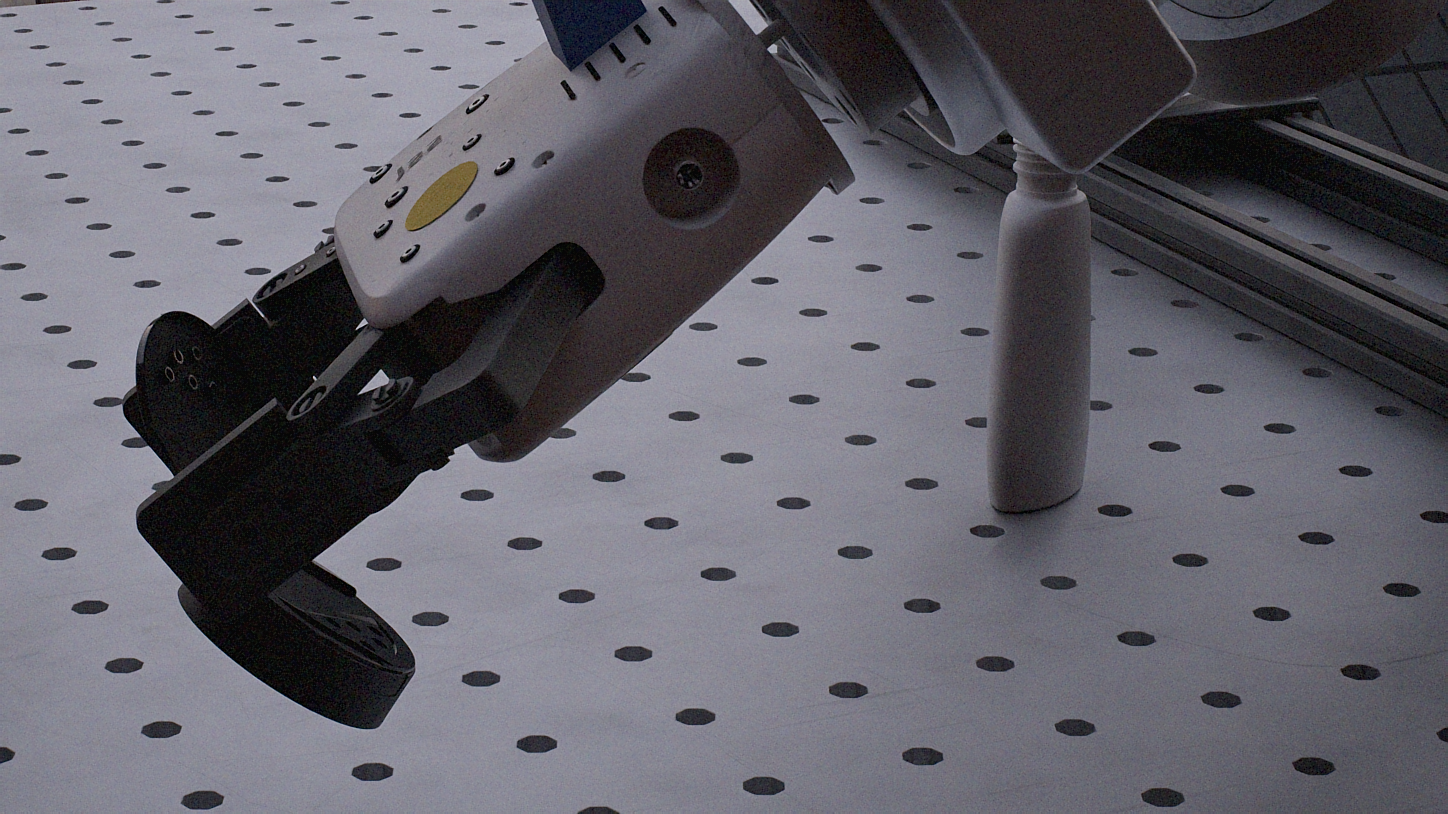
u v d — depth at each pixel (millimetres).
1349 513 1080
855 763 895
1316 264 1277
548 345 628
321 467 641
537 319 628
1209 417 1180
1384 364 1206
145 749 910
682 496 1107
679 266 645
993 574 1032
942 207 1474
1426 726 910
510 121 671
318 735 918
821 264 1385
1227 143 1536
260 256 1409
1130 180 1414
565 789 881
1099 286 1347
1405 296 1225
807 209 1473
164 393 689
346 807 872
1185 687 941
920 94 673
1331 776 880
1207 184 1508
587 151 640
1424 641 971
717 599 1015
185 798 881
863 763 895
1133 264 1378
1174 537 1061
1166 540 1058
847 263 1386
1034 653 968
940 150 1554
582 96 656
